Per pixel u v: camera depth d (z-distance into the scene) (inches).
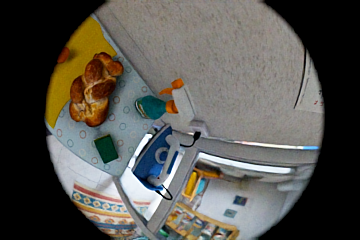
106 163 8.30
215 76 8.95
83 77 4.88
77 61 4.21
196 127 17.24
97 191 22.10
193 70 9.57
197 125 17.26
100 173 26.49
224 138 19.17
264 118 9.52
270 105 7.67
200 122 17.35
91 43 4.84
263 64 5.19
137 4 3.66
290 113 6.28
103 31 5.39
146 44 8.51
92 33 4.20
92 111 6.24
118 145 9.94
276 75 5.02
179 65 9.74
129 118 11.21
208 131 18.85
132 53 10.39
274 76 5.23
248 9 2.18
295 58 2.52
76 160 17.70
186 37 6.56
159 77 12.83
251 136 13.92
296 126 6.48
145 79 14.60
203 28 5.27
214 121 15.81
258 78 6.48
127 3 3.27
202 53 7.43
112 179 30.92
